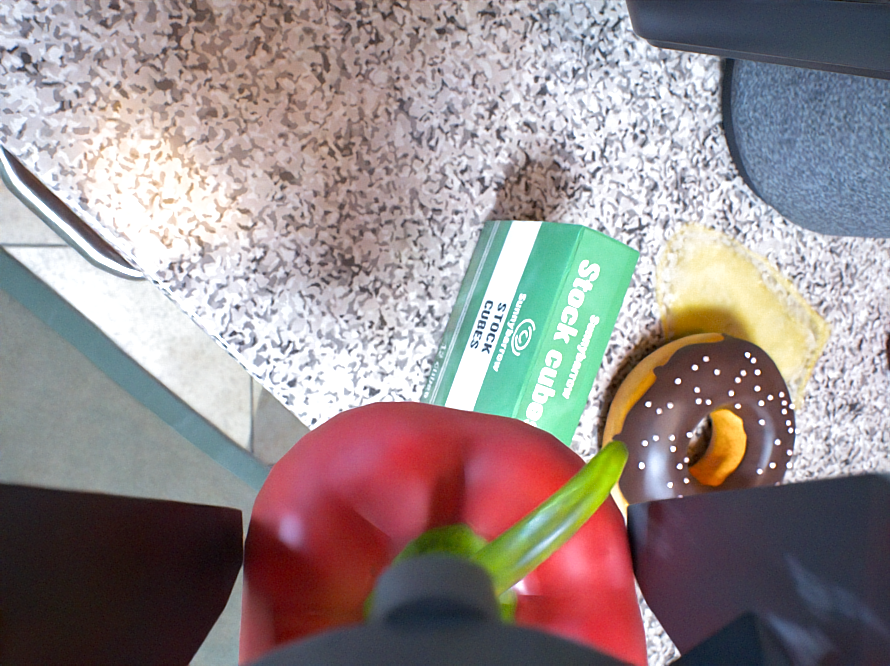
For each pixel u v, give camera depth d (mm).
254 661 57
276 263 323
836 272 448
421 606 57
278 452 1277
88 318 1135
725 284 416
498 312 320
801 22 236
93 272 1128
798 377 449
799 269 436
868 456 482
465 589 59
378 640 54
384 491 149
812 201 368
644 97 380
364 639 55
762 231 422
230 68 305
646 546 144
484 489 151
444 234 350
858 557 88
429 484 149
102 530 105
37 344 1111
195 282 312
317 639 56
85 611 101
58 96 283
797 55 245
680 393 367
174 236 306
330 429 157
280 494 150
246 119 310
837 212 364
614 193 382
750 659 84
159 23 292
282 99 314
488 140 351
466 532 152
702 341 383
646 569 144
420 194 343
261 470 1266
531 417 293
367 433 152
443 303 355
